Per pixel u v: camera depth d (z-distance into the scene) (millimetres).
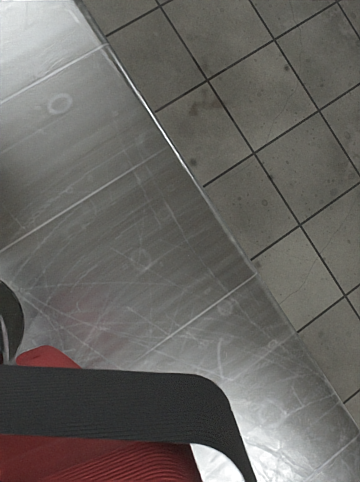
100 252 140
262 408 146
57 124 140
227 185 1007
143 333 141
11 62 139
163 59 1000
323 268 1034
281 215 1024
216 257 146
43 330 136
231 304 146
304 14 1067
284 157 1035
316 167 1047
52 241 138
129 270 141
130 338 140
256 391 146
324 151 1053
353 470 150
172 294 143
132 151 144
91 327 138
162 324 142
